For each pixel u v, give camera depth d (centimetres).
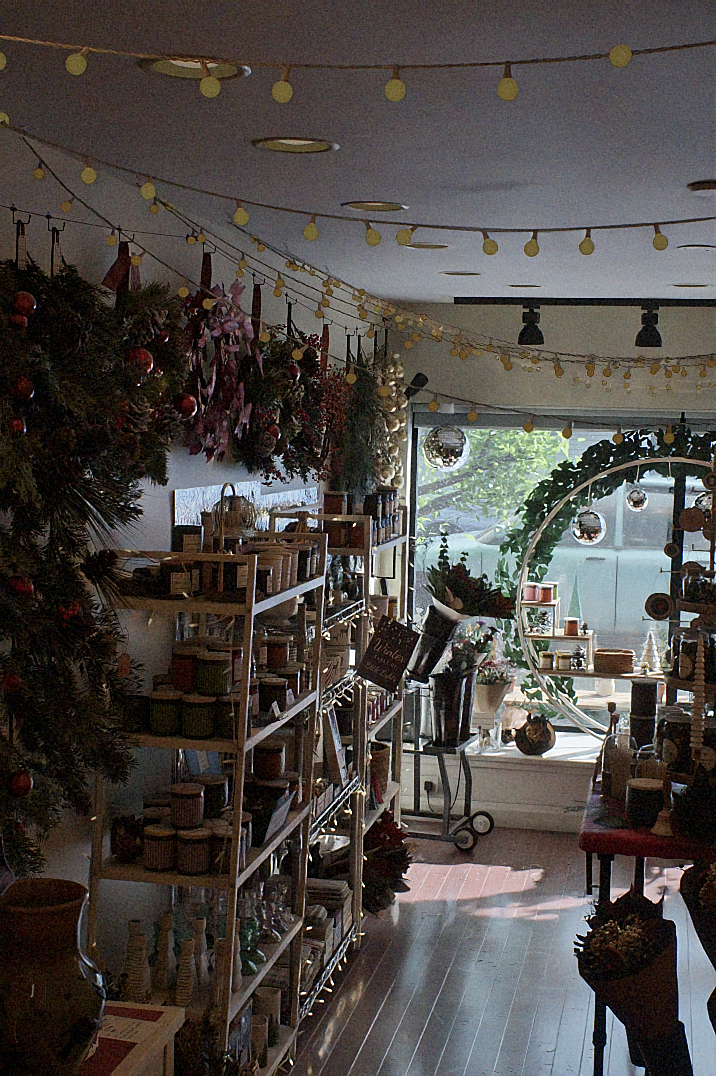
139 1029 276.4
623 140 319.0
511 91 159.0
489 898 599.8
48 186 345.2
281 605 445.1
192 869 366.3
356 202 416.4
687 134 310.9
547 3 217.8
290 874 550.2
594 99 280.2
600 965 372.0
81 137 331.6
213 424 438.7
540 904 593.9
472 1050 453.5
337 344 649.4
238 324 462.1
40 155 340.3
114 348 330.1
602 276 602.7
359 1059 445.0
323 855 597.2
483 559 1198.1
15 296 300.5
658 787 424.6
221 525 363.0
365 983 505.4
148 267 412.8
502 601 665.6
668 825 417.8
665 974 373.3
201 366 426.0
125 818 378.0
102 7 226.0
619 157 339.0
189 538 378.7
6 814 306.6
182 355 393.8
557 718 743.1
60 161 351.4
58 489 317.3
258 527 530.1
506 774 706.9
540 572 738.6
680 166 348.6
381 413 643.3
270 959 405.0
